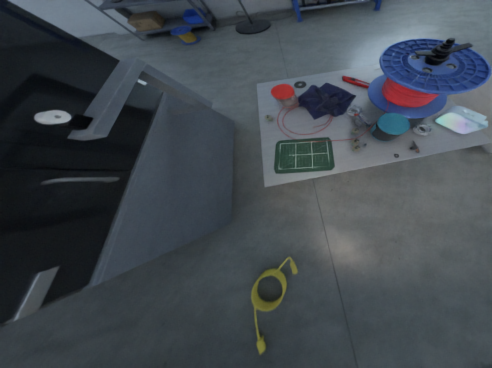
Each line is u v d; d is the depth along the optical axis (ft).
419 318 2.465
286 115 1.972
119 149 2.069
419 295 2.597
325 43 6.621
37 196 1.792
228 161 3.704
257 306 2.506
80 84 2.361
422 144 1.678
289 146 1.735
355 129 1.731
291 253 2.970
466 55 1.358
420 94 1.432
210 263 2.950
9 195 1.814
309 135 1.804
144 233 1.805
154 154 2.170
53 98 2.515
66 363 2.399
